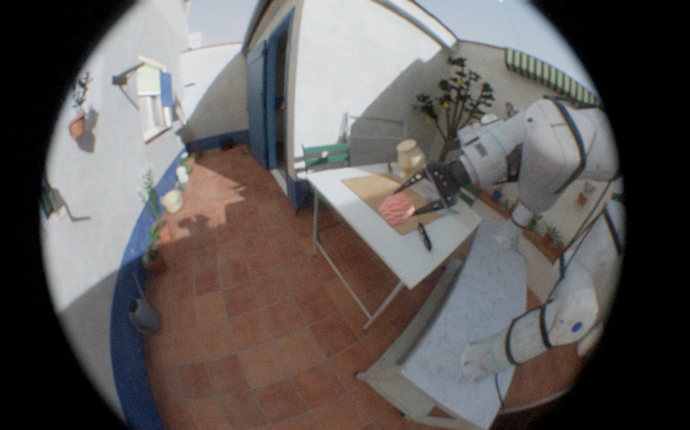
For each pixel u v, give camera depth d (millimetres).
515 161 191
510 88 999
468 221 779
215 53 2090
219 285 1086
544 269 945
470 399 205
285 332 919
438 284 1043
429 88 1713
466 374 271
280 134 3726
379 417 521
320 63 1056
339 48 1019
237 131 3586
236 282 1137
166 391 351
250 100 2311
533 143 96
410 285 477
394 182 1011
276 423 458
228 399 503
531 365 437
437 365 321
